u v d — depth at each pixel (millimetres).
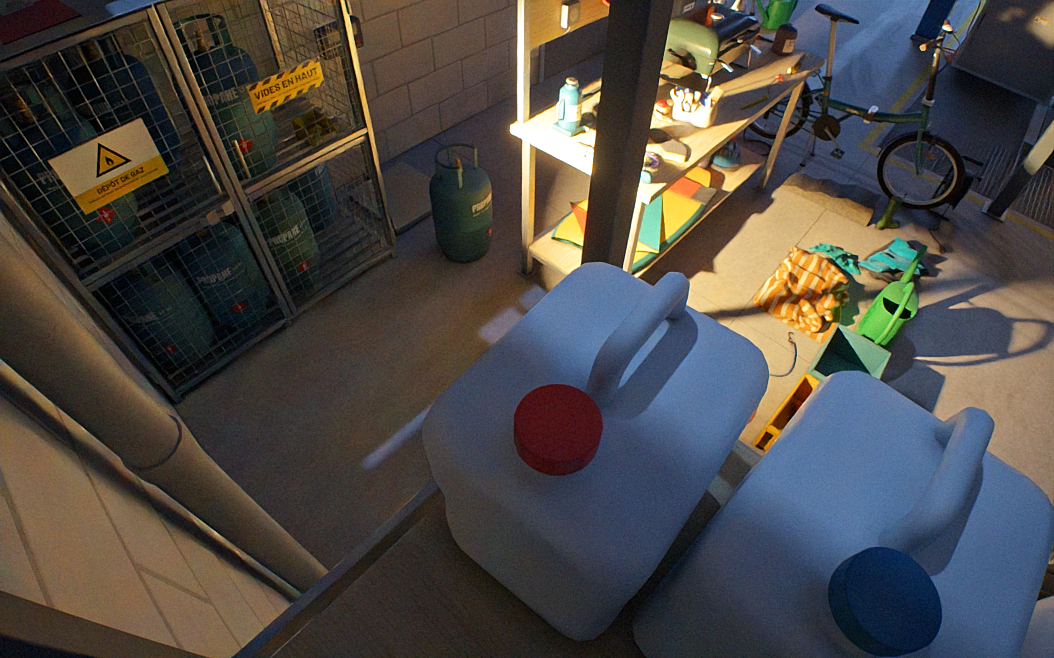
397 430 2261
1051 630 317
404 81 3227
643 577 320
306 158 2133
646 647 460
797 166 3496
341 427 2266
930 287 2798
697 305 2705
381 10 2834
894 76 4449
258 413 2302
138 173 1662
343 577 551
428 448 376
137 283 2040
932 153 3664
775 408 2325
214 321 2559
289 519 2008
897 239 2949
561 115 2086
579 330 420
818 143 3688
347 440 2228
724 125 2199
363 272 2844
